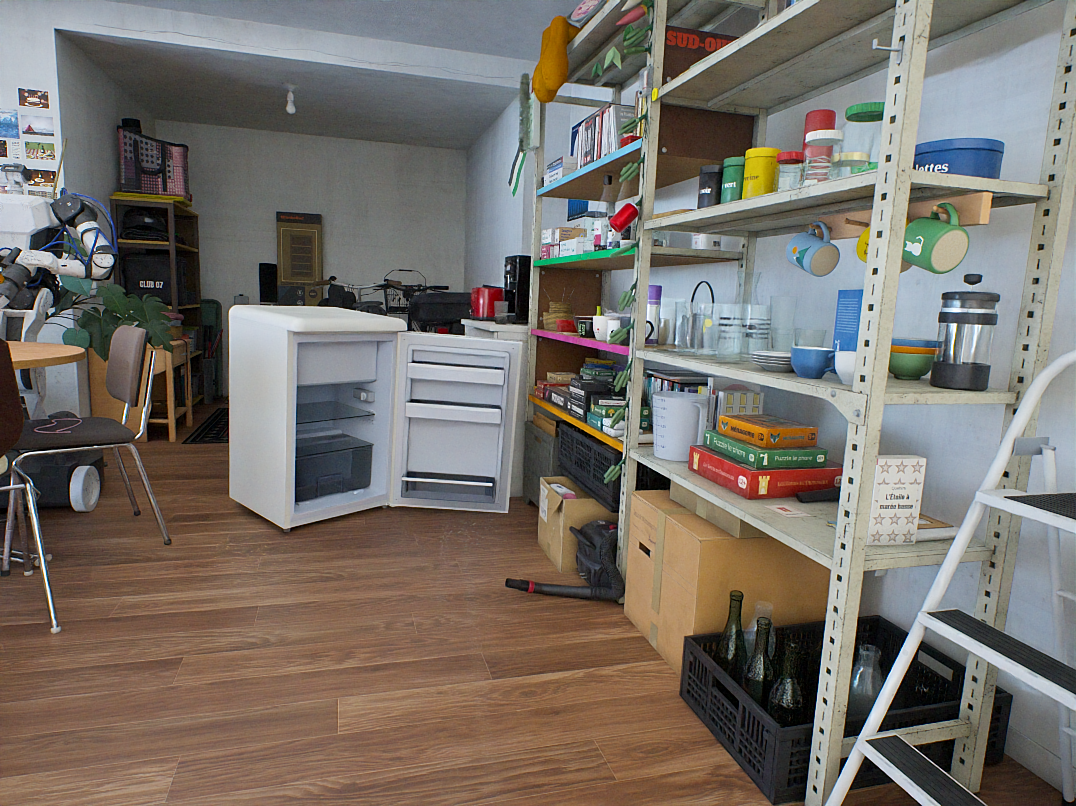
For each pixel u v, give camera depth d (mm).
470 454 3142
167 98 5122
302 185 6182
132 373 2518
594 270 3381
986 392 1315
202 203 5985
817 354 1414
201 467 3797
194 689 1710
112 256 2960
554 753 1524
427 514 3145
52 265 2805
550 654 1948
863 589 2024
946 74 1740
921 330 1818
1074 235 1440
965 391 1318
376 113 5307
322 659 1873
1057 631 1291
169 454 4058
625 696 1756
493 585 2399
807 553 1370
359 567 2508
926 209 1341
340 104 5093
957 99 1709
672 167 2411
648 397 2694
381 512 3146
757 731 1441
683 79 1847
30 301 2957
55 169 3796
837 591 1286
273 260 6217
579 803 1375
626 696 1756
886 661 1863
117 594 2212
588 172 2568
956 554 1215
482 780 1429
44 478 2873
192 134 5879
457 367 2955
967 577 1690
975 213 1238
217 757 1466
